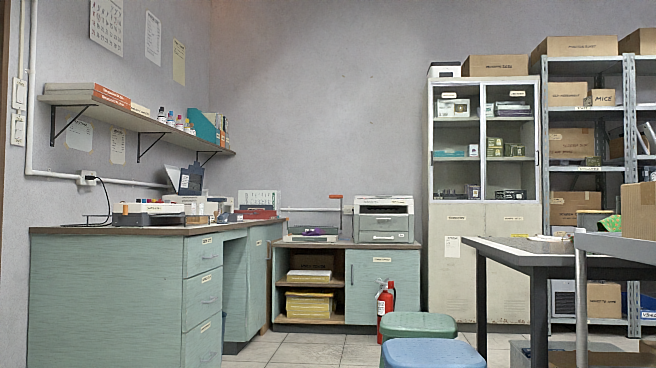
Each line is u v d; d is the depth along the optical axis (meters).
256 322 3.002
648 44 3.391
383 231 3.300
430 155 3.444
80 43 2.285
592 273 1.232
